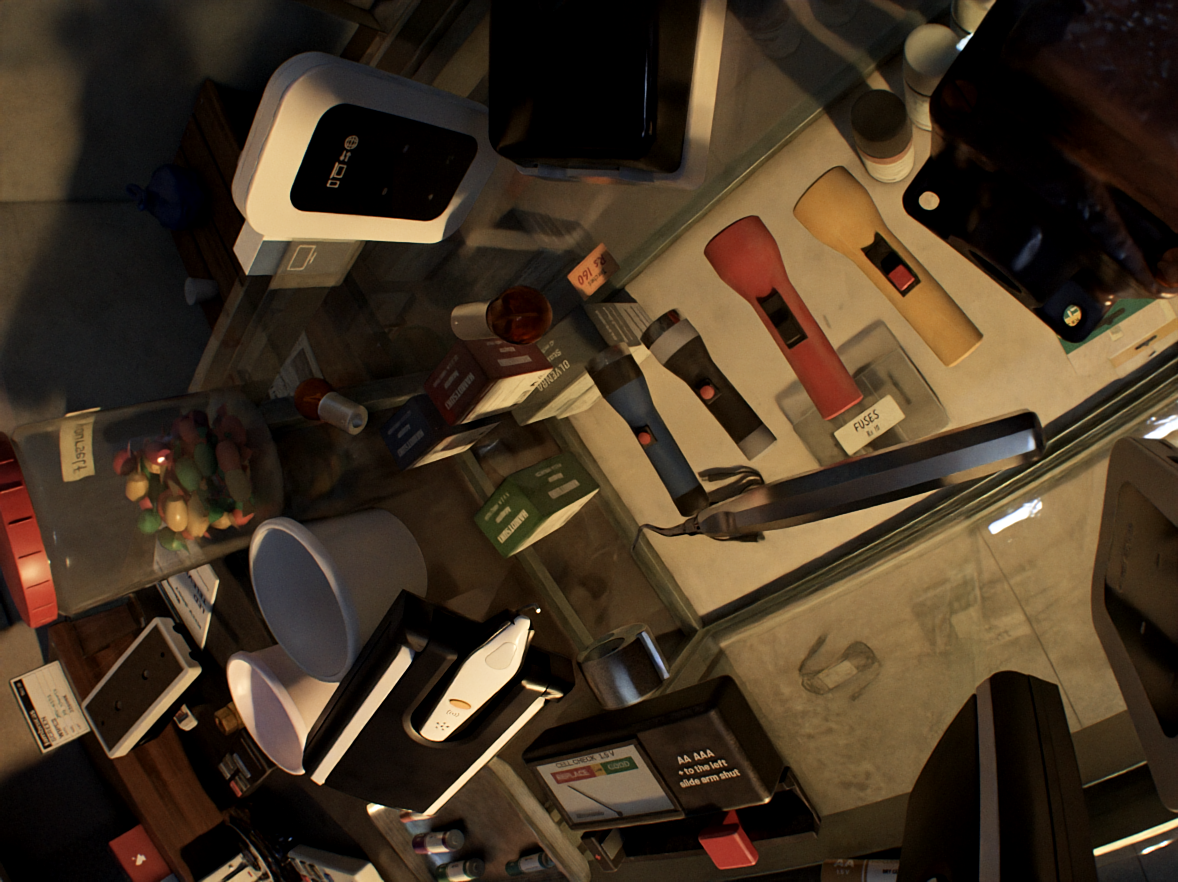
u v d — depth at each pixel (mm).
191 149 1182
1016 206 121
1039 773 129
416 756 250
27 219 1037
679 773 220
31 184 1025
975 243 130
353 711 239
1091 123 82
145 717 457
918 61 403
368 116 169
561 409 749
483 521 508
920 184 155
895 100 420
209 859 565
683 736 215
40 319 983
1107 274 114
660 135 163
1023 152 106
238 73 1187
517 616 227
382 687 231
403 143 189
